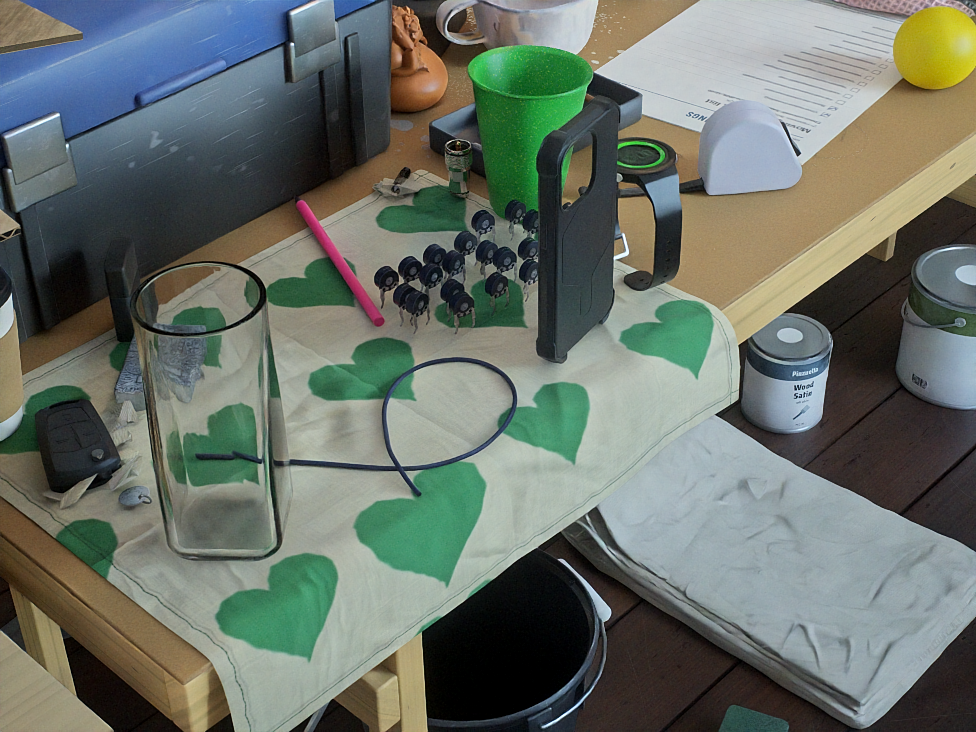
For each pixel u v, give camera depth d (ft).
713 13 4.591
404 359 3.279
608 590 6.171
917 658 5.719
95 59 3.191
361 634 2.849
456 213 3.735
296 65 3.582
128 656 2.713
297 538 2.851
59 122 3.155
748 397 6.935
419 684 3.280
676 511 6.343
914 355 7.026
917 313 6.925
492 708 5.646
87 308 3.455
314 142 3.767
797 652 5.744
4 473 3.014
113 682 5.841
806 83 4.230
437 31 4.349
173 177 3.472
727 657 5.884
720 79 4.259
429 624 2.991
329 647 2.796
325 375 3.240
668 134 4.030
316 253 3.607
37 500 2.949
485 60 3.619
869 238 3.814
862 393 7.133
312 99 3.697
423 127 4.084
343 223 3.708
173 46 3.324
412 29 4.050
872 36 4.448
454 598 3.017
